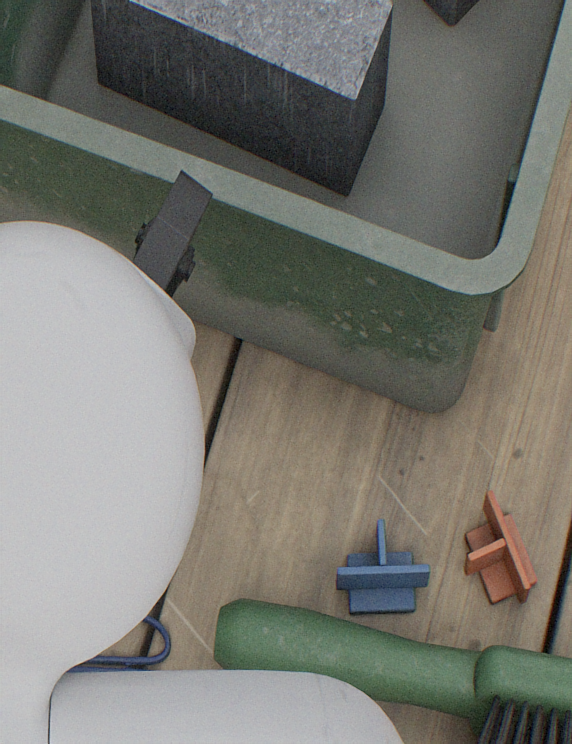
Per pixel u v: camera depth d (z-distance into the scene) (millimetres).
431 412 1064
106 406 383
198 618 1044
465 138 1125
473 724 987
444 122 1131
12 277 385
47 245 388
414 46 1152
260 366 1093
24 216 1093
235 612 999
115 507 383
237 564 1052
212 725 396
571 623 1018
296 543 1053
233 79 1093
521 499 1047
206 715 398
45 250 387
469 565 1020
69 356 383
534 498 1046
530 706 957
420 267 932
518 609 1025
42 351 383
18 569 385
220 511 1065
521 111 1128
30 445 384
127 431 383
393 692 983
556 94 959
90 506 383
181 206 601
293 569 1048
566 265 1095
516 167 960
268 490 1066
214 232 1012
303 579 1045
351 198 1119
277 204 953
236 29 1072
